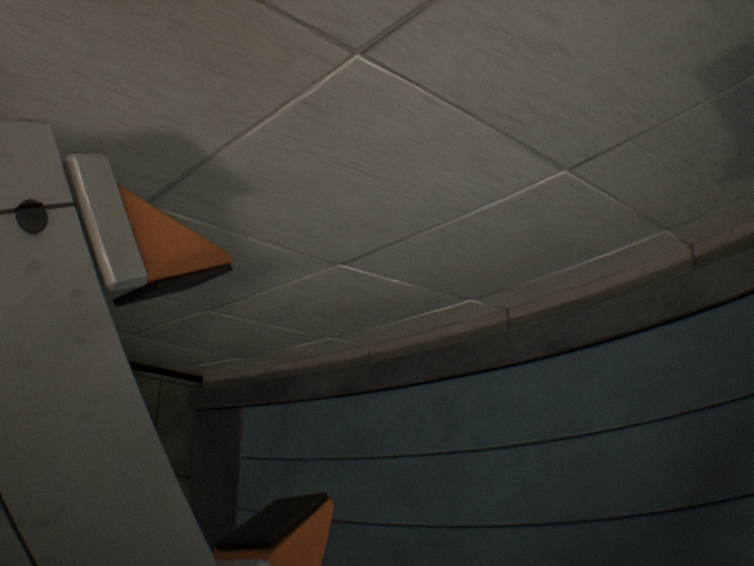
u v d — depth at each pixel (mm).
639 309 554
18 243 98
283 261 597
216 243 567
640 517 450
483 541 578
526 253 565
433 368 749
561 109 363
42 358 90
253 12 308
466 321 775
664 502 438
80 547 75
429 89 353
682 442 456
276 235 542
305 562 116
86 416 90
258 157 428
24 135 110
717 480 405
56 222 107
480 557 568
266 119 390
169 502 92
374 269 607
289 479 885
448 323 785
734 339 460
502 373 675
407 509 687
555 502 536
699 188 448
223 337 900
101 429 91
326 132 397
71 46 336
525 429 614
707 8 278
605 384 560
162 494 92
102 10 311
